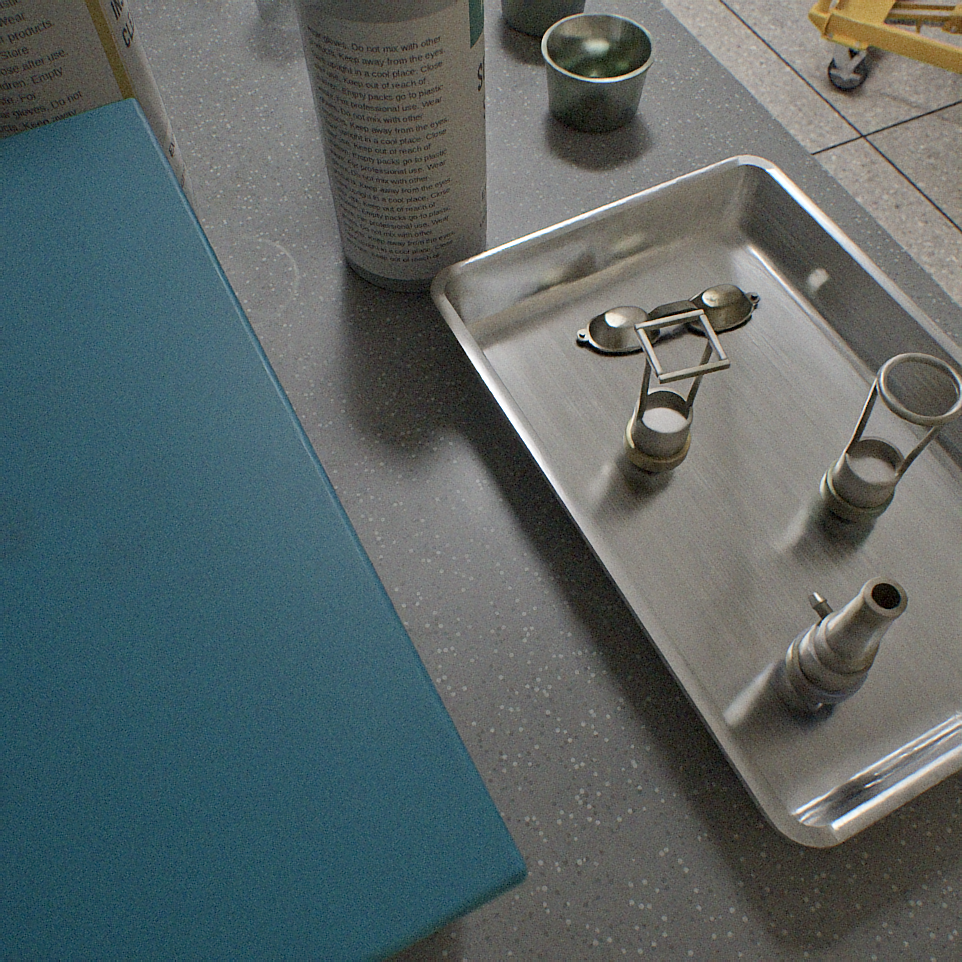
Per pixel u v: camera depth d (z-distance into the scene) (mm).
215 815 201
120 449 250
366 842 198
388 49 329
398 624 224
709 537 369
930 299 434
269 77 524
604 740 330
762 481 382
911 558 364
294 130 500
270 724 211
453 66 345
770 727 330
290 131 500
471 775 205
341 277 445
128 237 291
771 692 337
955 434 384
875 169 1794
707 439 393
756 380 409
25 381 262
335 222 464
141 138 315
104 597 227
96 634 222
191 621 224
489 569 364
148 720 212
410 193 386
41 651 220
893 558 364
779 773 322
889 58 1973
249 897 192
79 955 187
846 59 1853
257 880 194
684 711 335
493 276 408
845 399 403
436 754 207
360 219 405
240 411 256
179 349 267
